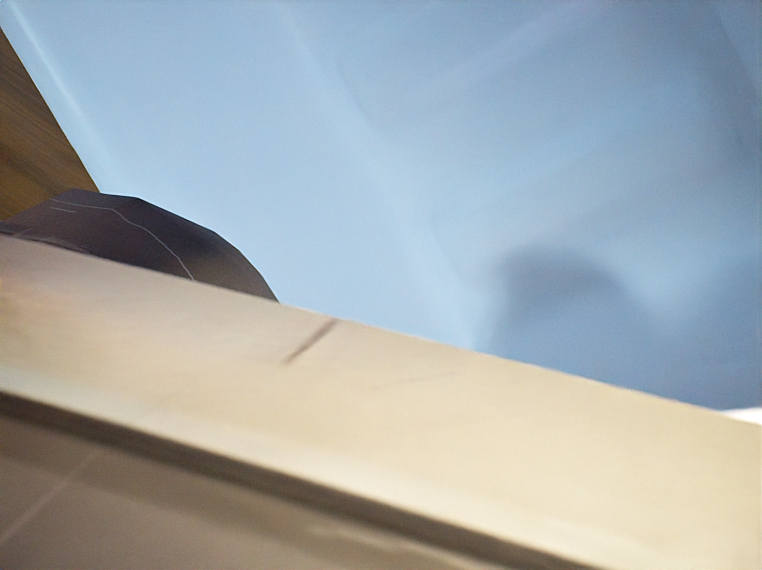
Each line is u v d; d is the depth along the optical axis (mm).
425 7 156
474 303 170
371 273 169
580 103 153
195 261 82
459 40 154
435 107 162
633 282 157
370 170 170
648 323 152
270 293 87
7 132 237
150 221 84
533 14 149
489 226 162
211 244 85
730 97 143
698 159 145
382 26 161
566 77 152
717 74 143
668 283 153
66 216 85
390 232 171
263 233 163
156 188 158
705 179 147
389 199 170
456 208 165
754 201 146
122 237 81
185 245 83
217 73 164
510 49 153
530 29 150
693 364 142
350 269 168
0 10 156
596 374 152
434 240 169
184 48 163
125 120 158
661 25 145
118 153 157
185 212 159
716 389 137
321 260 166
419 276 171
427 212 169
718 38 141
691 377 140
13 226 85
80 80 156
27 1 156
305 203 167
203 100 163
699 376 140
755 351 136
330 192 168
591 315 160
